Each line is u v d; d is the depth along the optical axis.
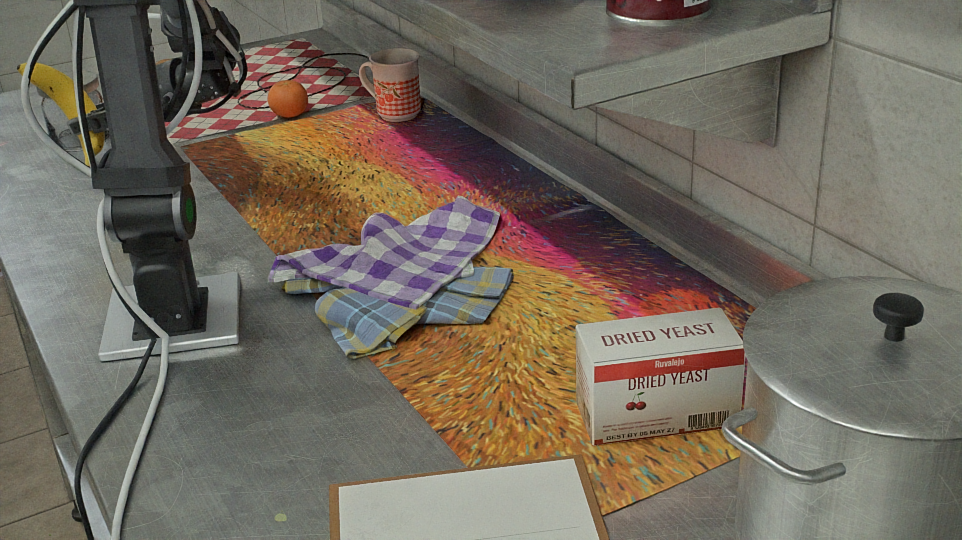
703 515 0.958
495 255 1.372
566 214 1.457
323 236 1.439
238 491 1.015
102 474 1.046
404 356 1.190
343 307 1.214
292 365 1.188
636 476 1.004
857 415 0.751
